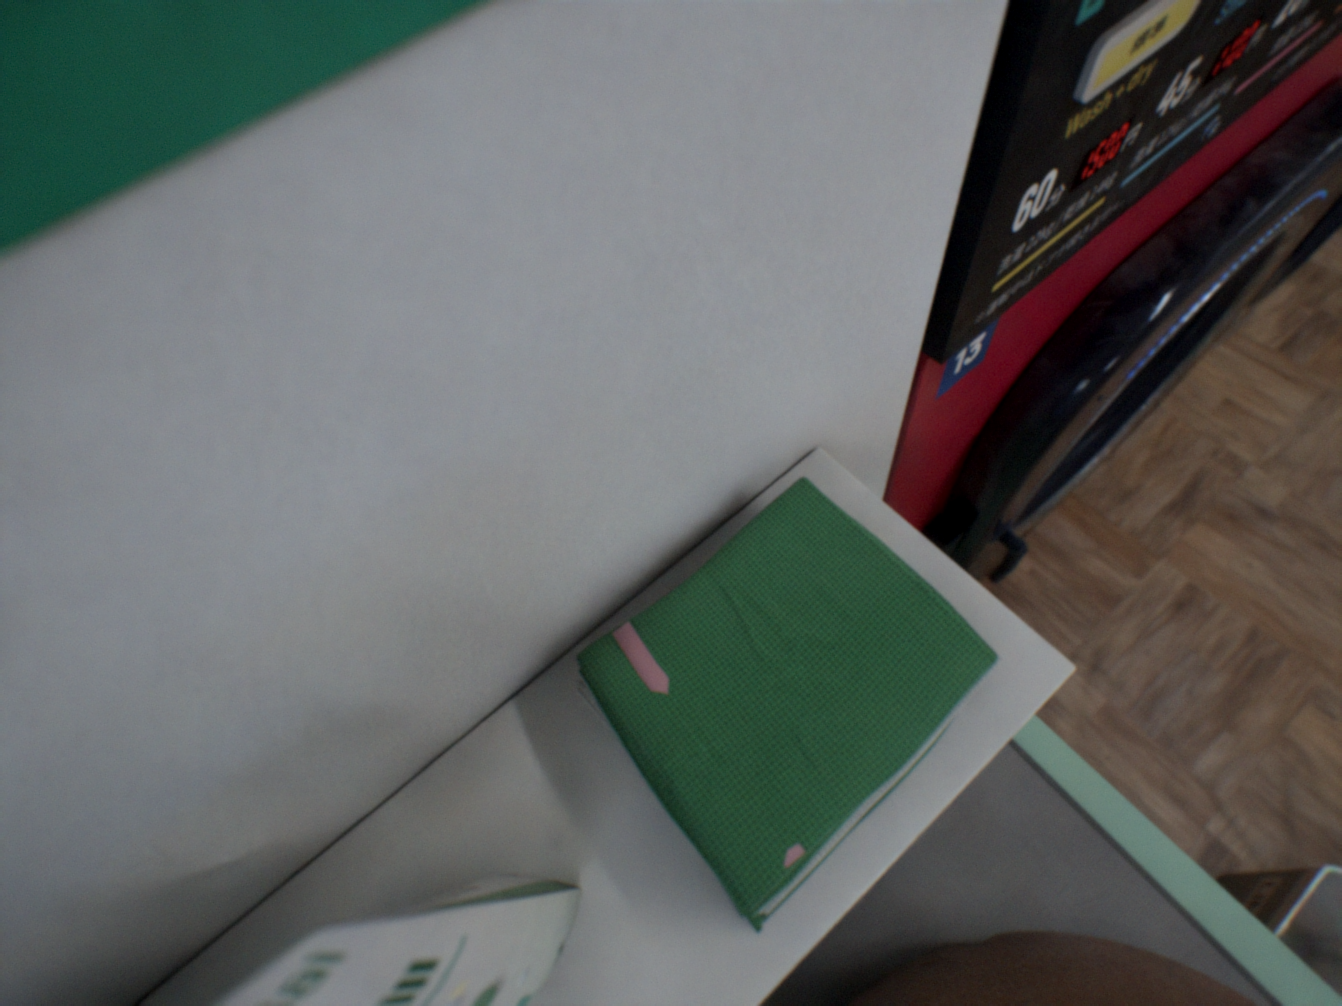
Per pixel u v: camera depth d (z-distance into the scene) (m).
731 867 0.323
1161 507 1.949
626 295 0.255
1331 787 1.563
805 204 0.290
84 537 0.180
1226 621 1.773
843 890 0.347
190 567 0.208
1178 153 0.569
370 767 0.365
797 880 0.331
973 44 0.294
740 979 0.334
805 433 0.456
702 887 0.356
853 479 0.464
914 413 0.603
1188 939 0.494
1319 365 2.110
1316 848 1.511
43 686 0.201
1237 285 1.118
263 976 0.154
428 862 0.379
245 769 0.293
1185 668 1.729
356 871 0.382
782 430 0.429
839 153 0.283
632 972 0.341
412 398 0.221
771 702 0.359
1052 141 0.393
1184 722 1.669
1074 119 0.393
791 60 0.232
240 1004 0.156
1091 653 1.777
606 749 0.397
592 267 0.235
